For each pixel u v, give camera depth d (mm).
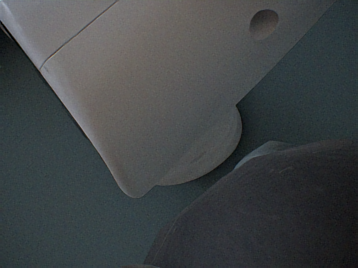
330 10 274
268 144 100
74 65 132
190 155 209
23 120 290
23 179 289
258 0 131
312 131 273
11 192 290
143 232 281
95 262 283
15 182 290
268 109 276
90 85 132
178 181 242
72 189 286
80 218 285
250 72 144
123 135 135
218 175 278
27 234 288
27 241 288
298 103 275
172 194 280
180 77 134
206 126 153
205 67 134
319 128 273
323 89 273
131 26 131
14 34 136
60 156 287
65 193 286
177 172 223
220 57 135
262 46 139
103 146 135
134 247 281
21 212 289
